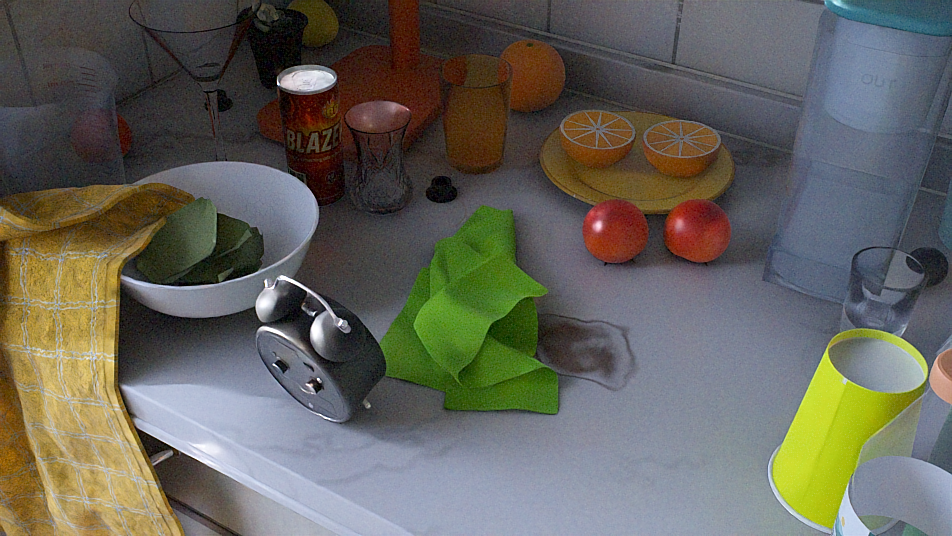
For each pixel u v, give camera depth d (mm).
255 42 1094
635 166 1001
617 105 1112
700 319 824
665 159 948
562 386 761
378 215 939
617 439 719
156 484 807
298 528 816
